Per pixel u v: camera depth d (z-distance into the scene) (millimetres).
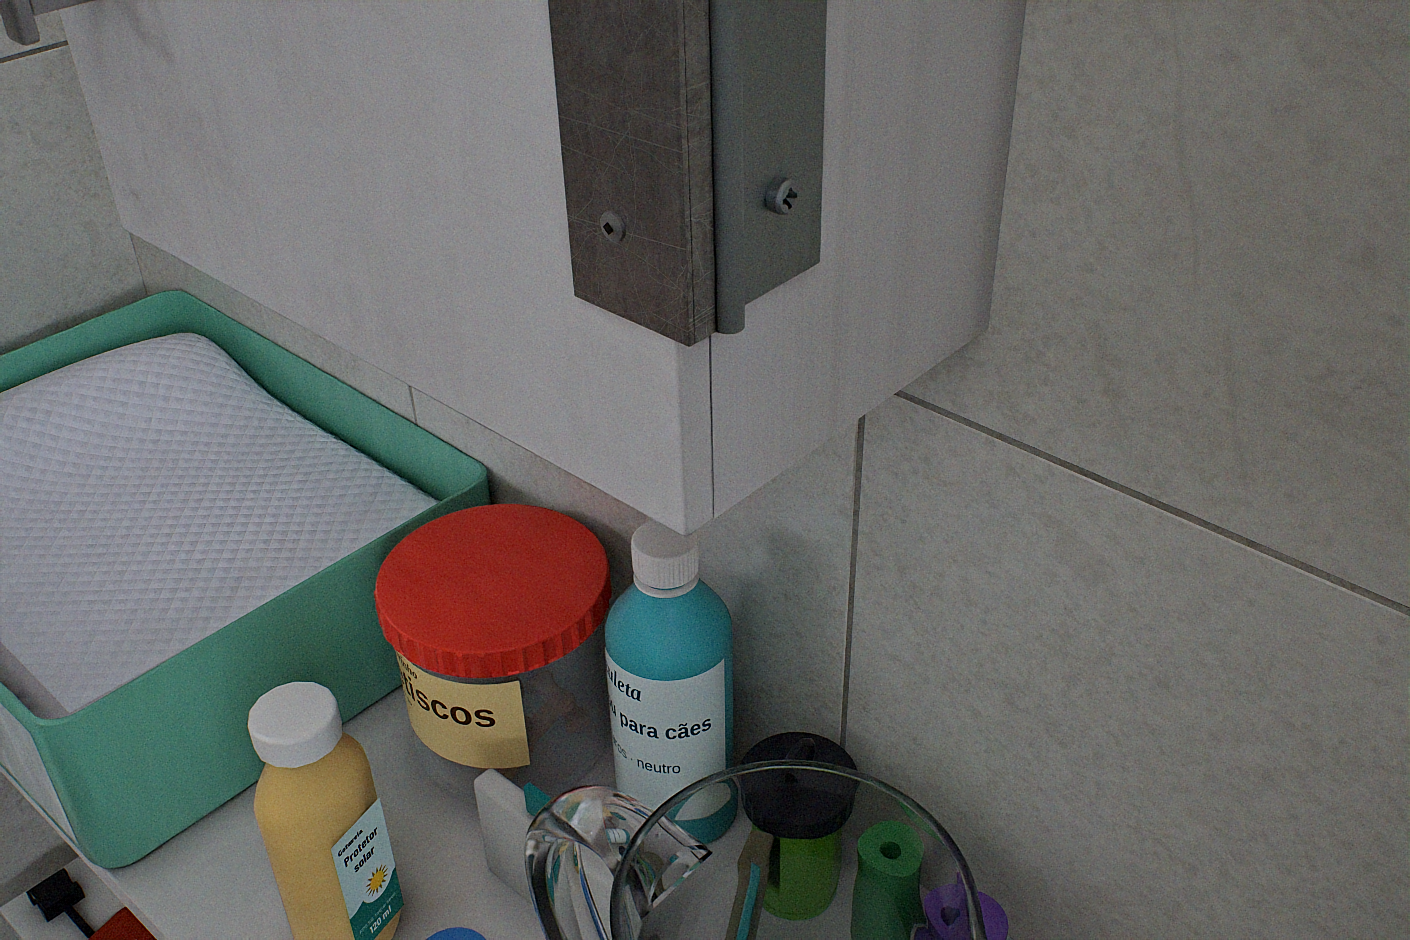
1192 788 495
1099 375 442
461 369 412
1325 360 388
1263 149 373
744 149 324
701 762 616
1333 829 461
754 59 314
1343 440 395
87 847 632
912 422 508
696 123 303
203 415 816
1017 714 541
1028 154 423
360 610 691
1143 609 473
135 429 806
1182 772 495
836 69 344
